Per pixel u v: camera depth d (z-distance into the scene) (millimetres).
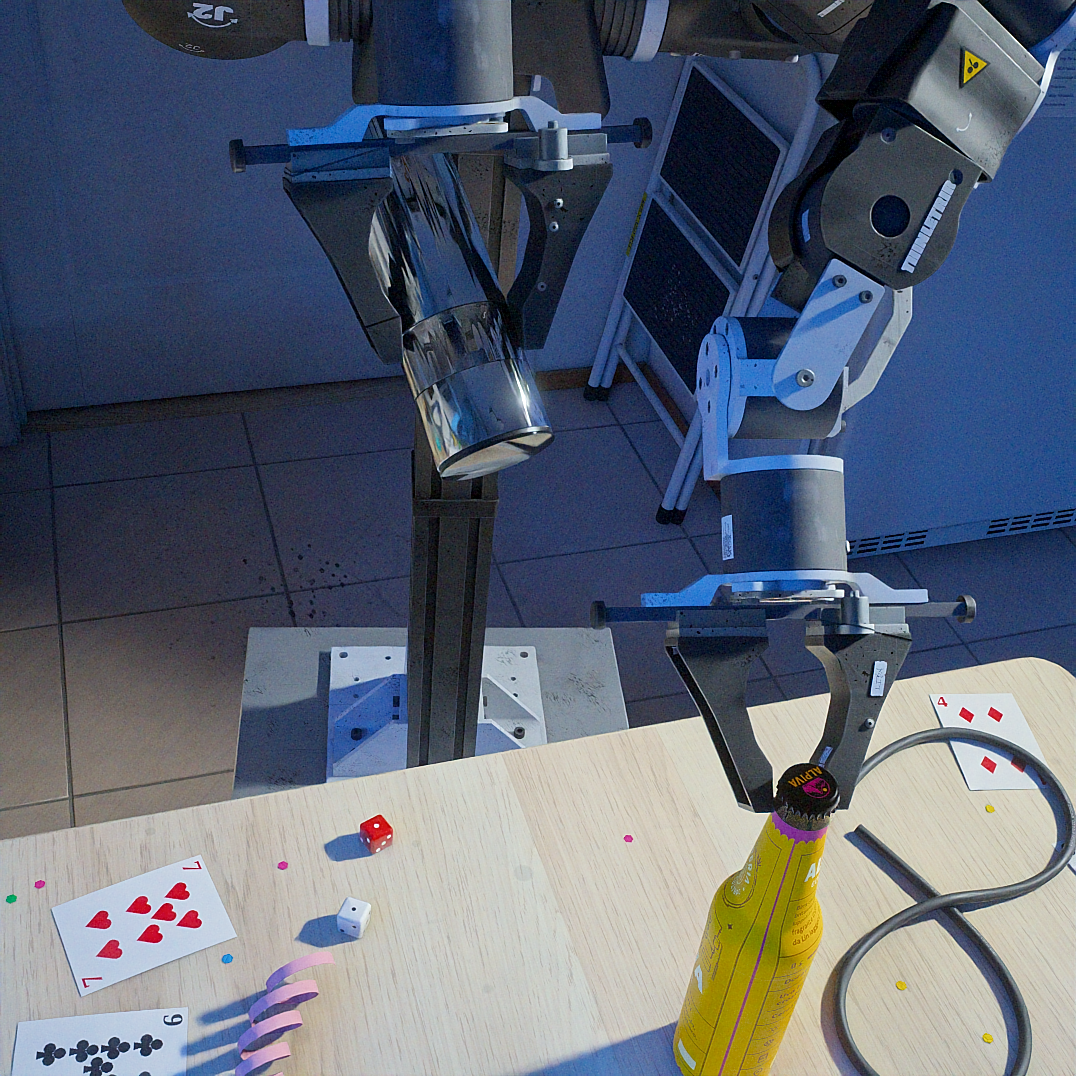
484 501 998
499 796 853
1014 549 2315
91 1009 716
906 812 871
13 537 2117
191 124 2130
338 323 2438
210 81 2096
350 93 2176
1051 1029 756
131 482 2249
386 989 741
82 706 1858
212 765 1799
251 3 743
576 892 801
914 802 878
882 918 805
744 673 595
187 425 2387
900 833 857
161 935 752
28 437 2320
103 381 2368
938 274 1829
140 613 2012
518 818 841
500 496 2306
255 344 2414
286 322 2405
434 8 516
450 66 524
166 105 2099
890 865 837
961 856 847
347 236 550
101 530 2148
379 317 567
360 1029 721
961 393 1989
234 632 1996
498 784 860
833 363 588
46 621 1979
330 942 761
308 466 2325
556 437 2456
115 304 2283
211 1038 709
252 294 2349
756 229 1981
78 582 2050
